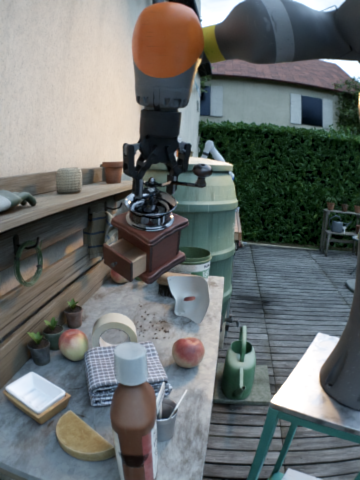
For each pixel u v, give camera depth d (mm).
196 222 1484
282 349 2371
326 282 3784
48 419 559
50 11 762
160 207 642
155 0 1701
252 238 5792
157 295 1226
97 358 698
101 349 722
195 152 5157
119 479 439
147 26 438
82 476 435
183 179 1452
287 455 1341
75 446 475
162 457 498
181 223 642
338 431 513
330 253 5112
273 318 2894
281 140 5261
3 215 527
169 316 1062
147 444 382
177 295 1082
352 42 427
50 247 1029
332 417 534
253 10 411
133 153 558
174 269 1269
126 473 393
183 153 625
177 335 944
